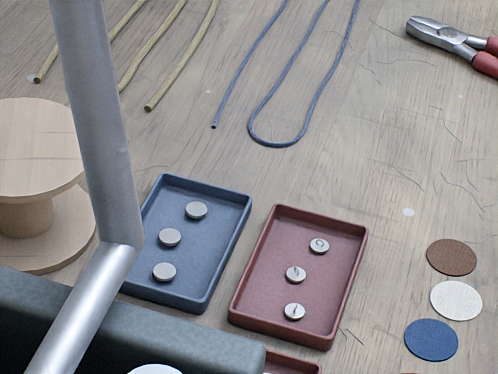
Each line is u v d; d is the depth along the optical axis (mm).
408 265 770
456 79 940
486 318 739
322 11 1000
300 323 719
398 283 757
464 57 954
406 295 749
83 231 759
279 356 685
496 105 918
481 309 745
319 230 785
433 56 963
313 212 782
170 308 723
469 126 893
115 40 940
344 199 815
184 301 714
